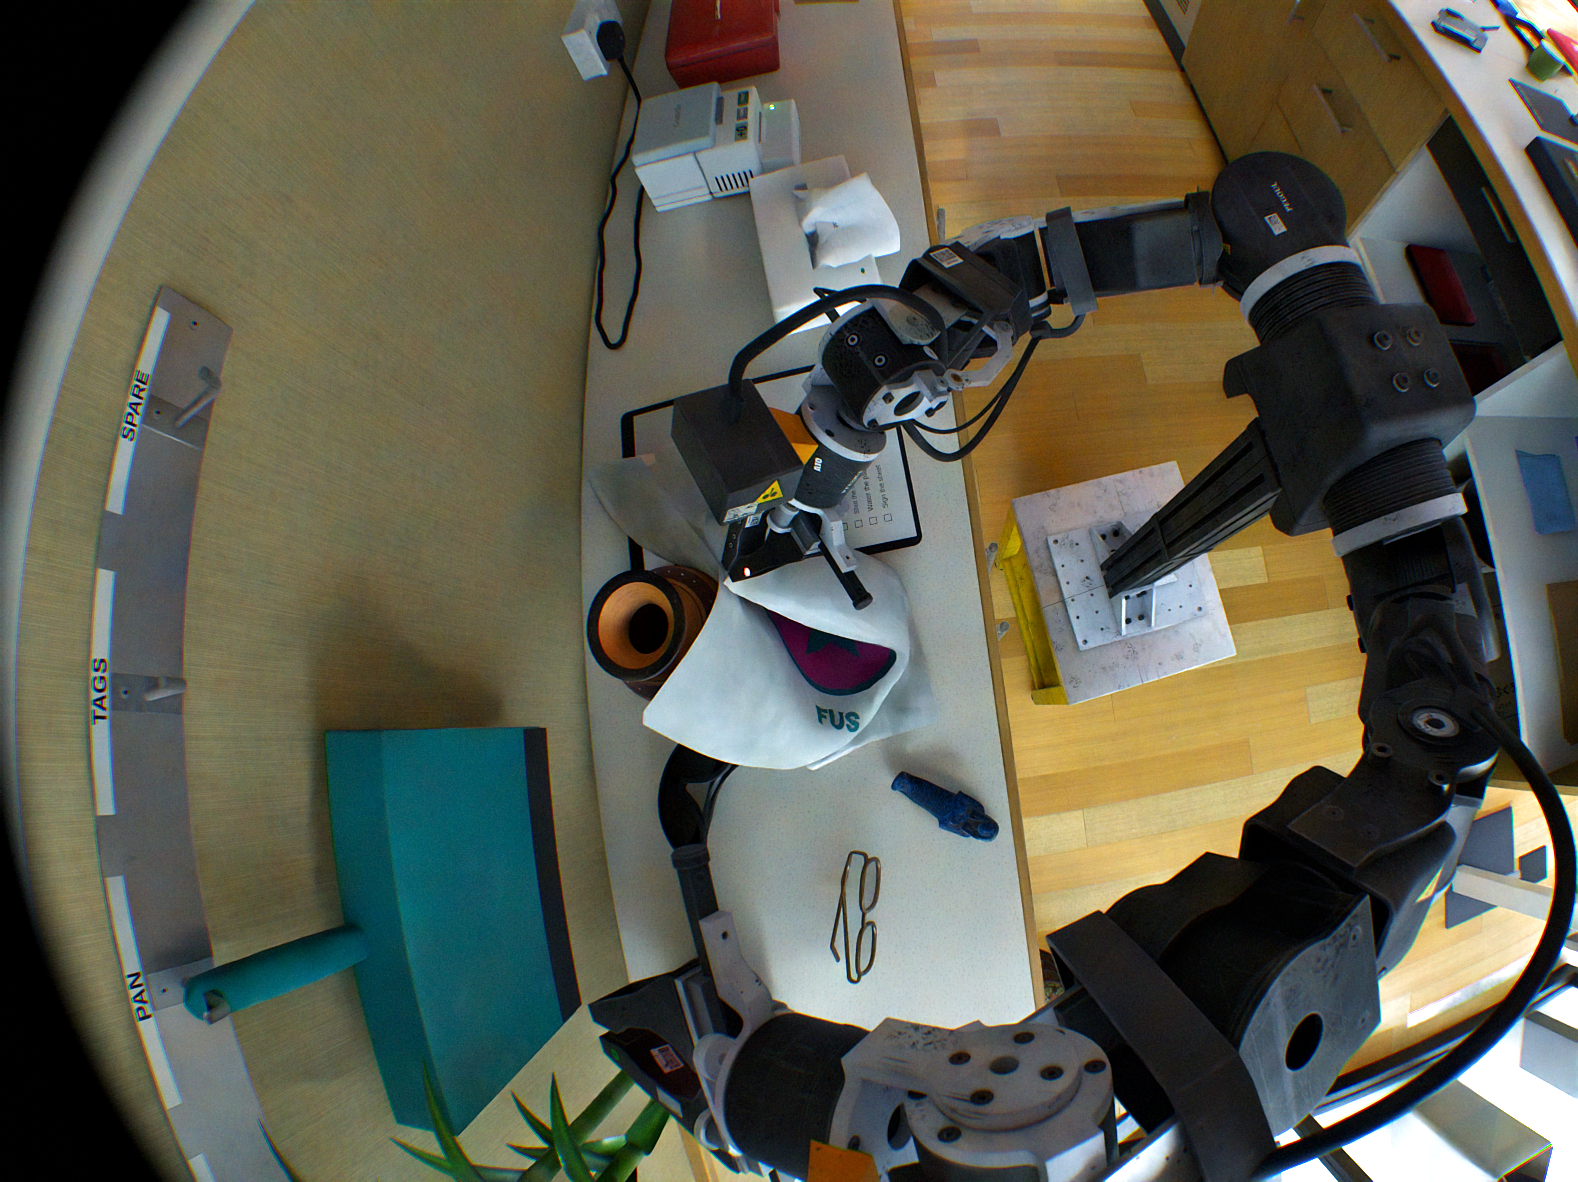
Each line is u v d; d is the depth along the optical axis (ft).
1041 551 3.642
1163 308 5.590
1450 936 4.820
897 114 2.478
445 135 1.264
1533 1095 4.518
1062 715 5.056
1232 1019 0.487
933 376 1.097
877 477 2.212
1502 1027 0.355
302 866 0.808
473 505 1.559
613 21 1.919
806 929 2.009
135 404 0.484
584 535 2.177
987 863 2.056
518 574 1.772
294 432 0.894
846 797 2.076
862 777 2.086
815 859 2.044
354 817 0.853
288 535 0.885
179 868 0.519
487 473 1.632
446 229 1.355
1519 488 3.474
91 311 0.358
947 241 1.464
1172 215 1.371
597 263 2.369
